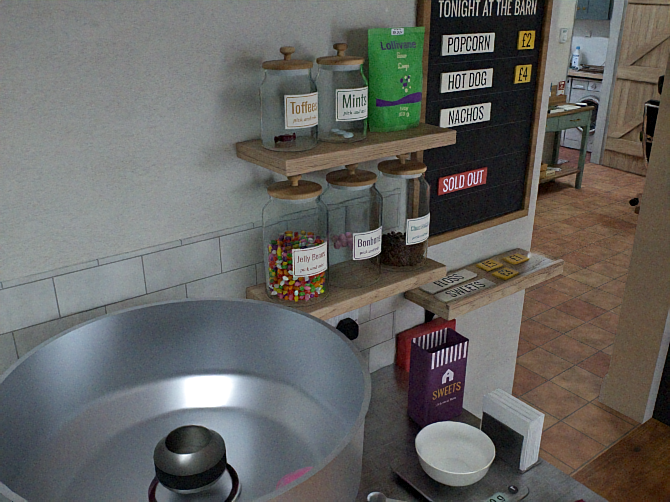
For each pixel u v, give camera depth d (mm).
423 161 1436
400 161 1286
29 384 918
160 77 1028
